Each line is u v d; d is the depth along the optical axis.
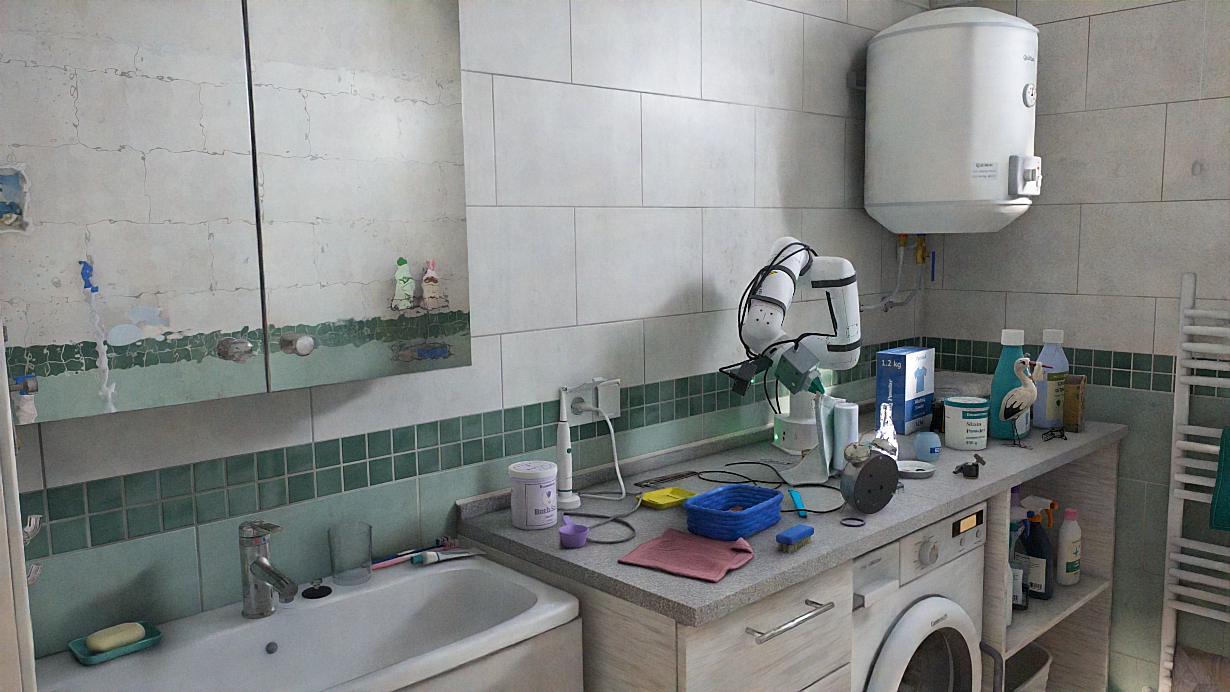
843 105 2.612
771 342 2.071
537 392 1.945
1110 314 2.586
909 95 2.399
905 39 2.392
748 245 2.377
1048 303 2.704
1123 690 2.658
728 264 2.329
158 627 1.445
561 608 1.490
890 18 2.739
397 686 1.287
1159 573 2.560
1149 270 2.505
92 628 1.400
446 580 1.672
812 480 2.043
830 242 2.621
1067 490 2.695
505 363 1.882
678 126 2.169
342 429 1.650
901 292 2.901
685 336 2.242
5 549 0.751
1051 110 2.647
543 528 1.760
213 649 1.412
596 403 2.046
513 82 1.842
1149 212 2.492
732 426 2.389
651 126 2.110
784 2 2.399
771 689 1.564
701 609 1.390
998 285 2.804
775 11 2.377
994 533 2.162
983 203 2.370
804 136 2.501
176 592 1.478
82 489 1.375
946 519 2.029
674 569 1.525
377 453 1.701
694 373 2.274
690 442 2.284
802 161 2.503
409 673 1.298
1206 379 2.346
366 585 1.601
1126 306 2.555
